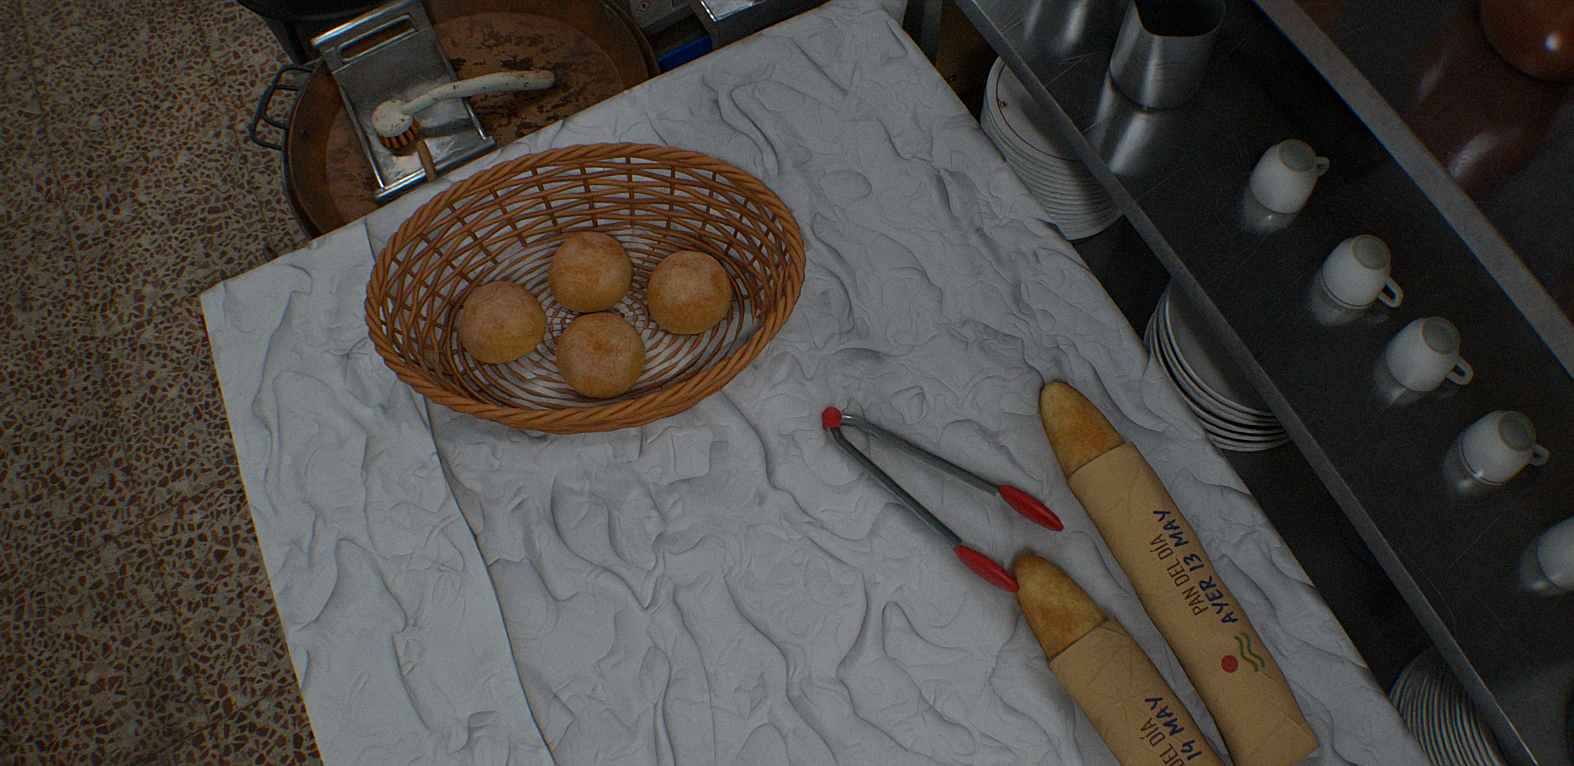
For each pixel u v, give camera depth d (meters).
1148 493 1.002
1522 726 0.884
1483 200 0.689
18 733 1.783
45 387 2.048
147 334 2.093
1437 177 0.707
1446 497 0.967
